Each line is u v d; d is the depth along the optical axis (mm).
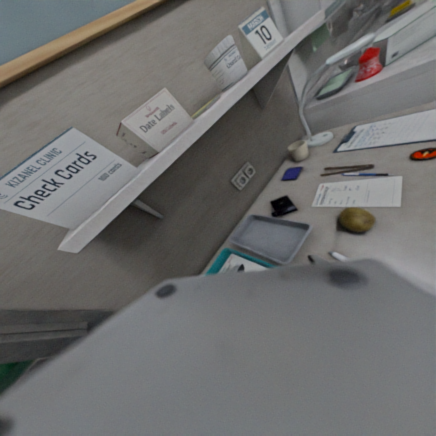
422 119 524
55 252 344
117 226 409
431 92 572
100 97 330
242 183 663
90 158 217
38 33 257
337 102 722
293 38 370
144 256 476
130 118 243
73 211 225
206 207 584
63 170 205
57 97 293
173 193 487
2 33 237
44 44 263
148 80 376
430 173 409
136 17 335
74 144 204
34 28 253
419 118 533
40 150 188
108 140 355
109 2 298
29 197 195
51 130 298
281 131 769
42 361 334
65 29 273
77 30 280
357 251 386
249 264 523
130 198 230
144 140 263
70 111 307
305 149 700
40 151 188
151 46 364
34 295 339
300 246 434
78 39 283
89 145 212
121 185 250
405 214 381
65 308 380
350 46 478
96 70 316
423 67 527
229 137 573
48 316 359
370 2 870
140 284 490
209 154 536
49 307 360
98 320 431
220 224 654
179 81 420
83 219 235
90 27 288
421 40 590
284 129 781
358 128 670
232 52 341
